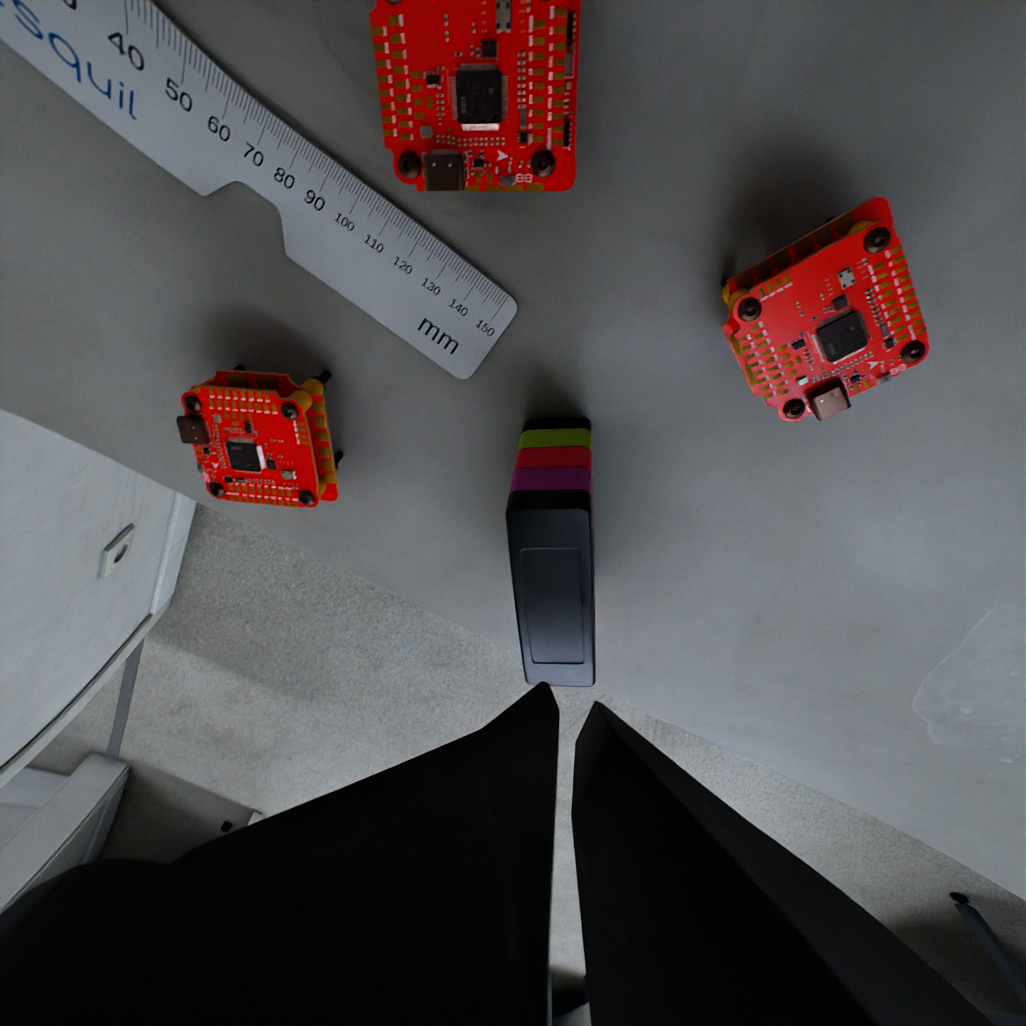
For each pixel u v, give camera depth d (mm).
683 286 167
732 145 147
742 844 62
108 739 2060
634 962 67
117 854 2576
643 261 165
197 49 147
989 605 219
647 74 140
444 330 180
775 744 278
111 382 205
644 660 255
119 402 209
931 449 187
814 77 138
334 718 1826
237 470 183
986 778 275
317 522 231
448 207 162
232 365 196
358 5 140
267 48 146
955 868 1916
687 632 243
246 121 153
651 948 65
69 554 927
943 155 145
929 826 302
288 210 165
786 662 247
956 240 154
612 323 175
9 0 151
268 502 189
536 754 67
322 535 234
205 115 154
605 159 152
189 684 1814
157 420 212
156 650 1737
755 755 284
